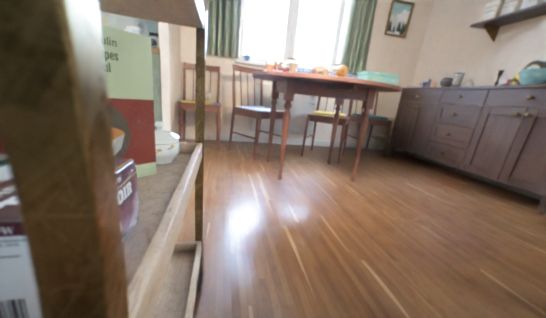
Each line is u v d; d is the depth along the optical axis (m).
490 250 1.153
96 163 0.086
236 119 2.962
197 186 0.643
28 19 0.068
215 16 2.443
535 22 2.074
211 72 2.744
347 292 0.803
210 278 0.802
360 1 2.674
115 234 0.105
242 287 0.779
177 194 0.309
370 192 1.744
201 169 0.631
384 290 0.828
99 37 0.086
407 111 2.778
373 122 2.837
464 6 2.645
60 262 0.090
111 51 0.341
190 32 2.582
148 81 0.391
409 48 3.134
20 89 0.072
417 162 2.902
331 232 1.162
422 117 2.566
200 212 0.667
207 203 1.324
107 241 0.097
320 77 1.322
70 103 0.075
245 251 0.958
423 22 3.068
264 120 2.944
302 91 1.646
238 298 0.736
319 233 1.142
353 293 0.801
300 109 2.994
